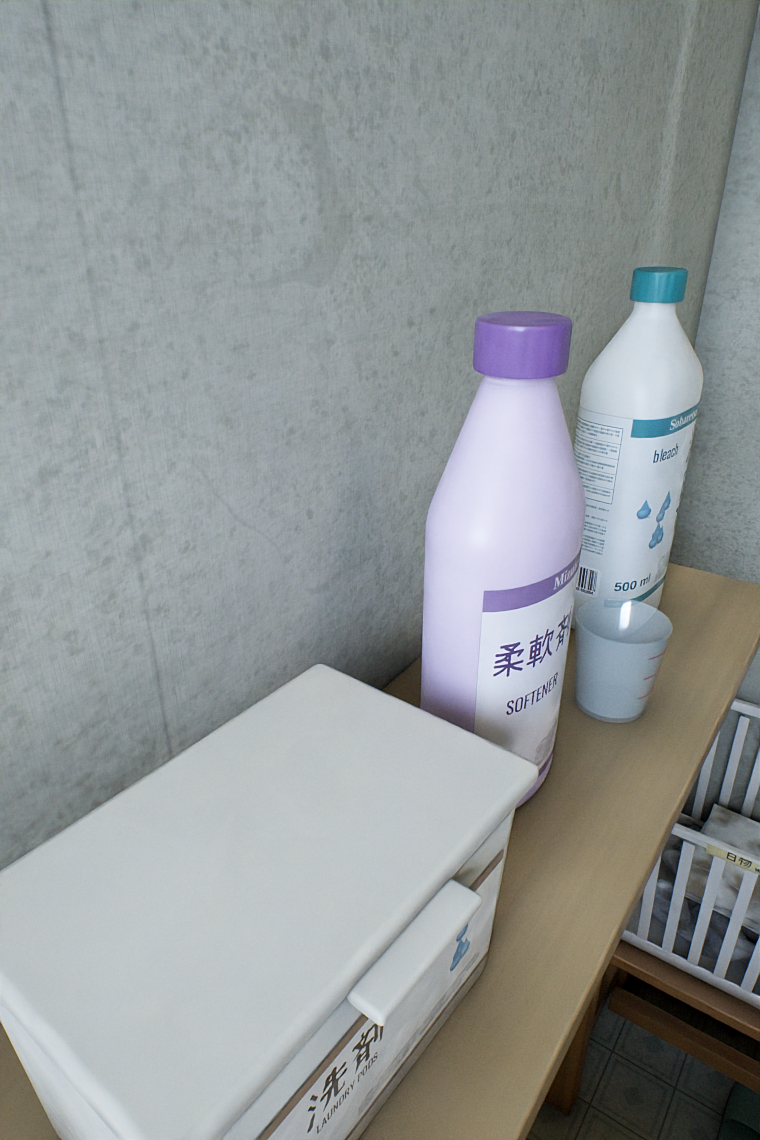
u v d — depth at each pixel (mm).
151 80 249
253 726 295
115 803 260
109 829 250
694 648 527
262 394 331
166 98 255
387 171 359
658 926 1003
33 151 224
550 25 445
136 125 249
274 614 380
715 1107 1187
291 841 245
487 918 288
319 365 357
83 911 222
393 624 485
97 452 270
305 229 325
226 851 241
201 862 238
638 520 490
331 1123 231
